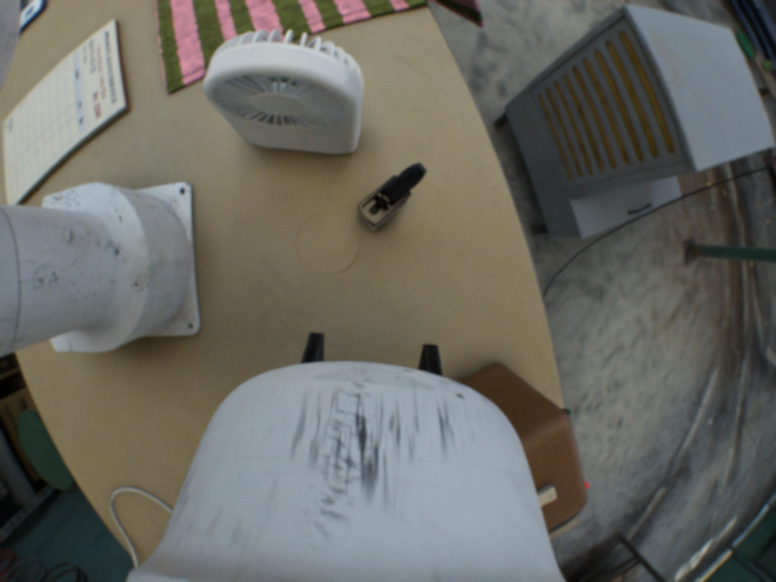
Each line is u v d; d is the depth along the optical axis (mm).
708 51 424
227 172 267
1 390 924
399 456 51
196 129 259
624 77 518
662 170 532
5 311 90
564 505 197
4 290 89
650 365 1373
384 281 292
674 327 1368
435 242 292
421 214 288
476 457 55
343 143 240
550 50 1152
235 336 284
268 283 282
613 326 1319
